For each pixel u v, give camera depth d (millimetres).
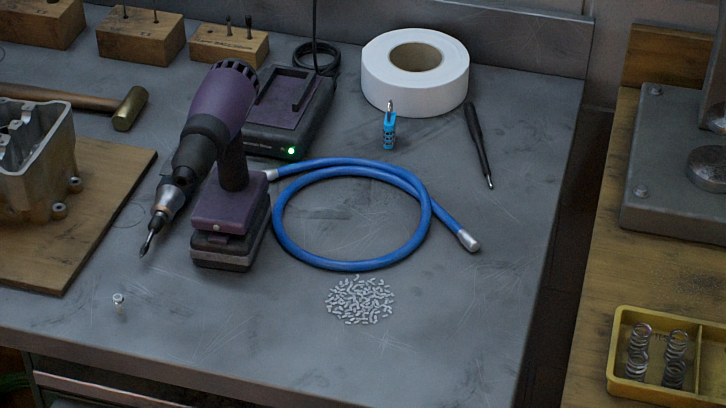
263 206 1379
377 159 1521
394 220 1426
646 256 1377
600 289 1334
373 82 1587
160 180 1430
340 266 1347
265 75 1566
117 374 1350
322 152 1532
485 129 1573
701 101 1505
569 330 2061
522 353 1257
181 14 1709
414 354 1254
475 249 1377
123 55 1694
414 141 1552
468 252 1381
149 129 1570
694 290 1333
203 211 1319
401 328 1284
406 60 1664
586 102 1741
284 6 1727
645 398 1197
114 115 1553
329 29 1732
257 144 1502
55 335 1274
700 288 1336
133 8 1721
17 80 1660
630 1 1607
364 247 1387
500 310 1307
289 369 1237
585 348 1262
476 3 1640
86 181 1464
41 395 1449
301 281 1342
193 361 1245
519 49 1662
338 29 1727
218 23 1784
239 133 1286
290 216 1431
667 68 1615
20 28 1715
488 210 1442
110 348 1260
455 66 1597
